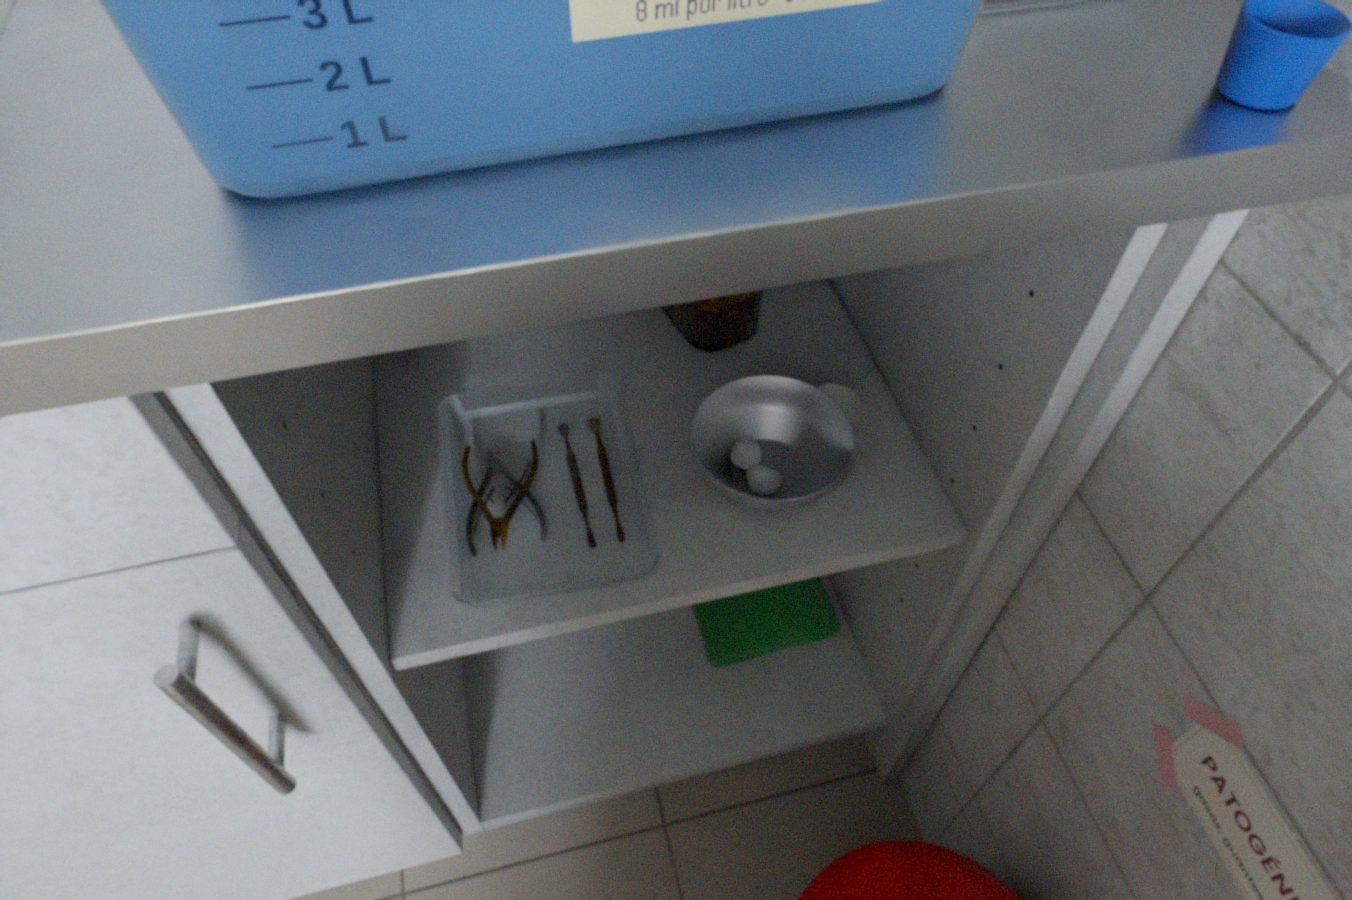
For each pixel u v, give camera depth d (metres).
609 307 0.306
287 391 0.482
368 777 0.668
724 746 0.923
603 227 0.293
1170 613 0.528
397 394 0.754
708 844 1.021
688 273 0.303
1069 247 0.488
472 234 0.290
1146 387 0.510
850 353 0.789
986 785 0.830
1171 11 0.392
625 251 0.289
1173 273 0.442
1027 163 0.318
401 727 0.662
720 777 1.068
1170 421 0.497
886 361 0.761
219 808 0.644
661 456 0.715
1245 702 0.483
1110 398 0.512
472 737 0.926
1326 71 0.361
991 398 0.601
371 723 0.608
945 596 0.737
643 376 0.769
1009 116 0.337
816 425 0.712
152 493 0.377
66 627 0.434
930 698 0.865
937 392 0.678
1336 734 0.428
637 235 0.291
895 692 0.902
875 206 0.302
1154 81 0.354
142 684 0.491
